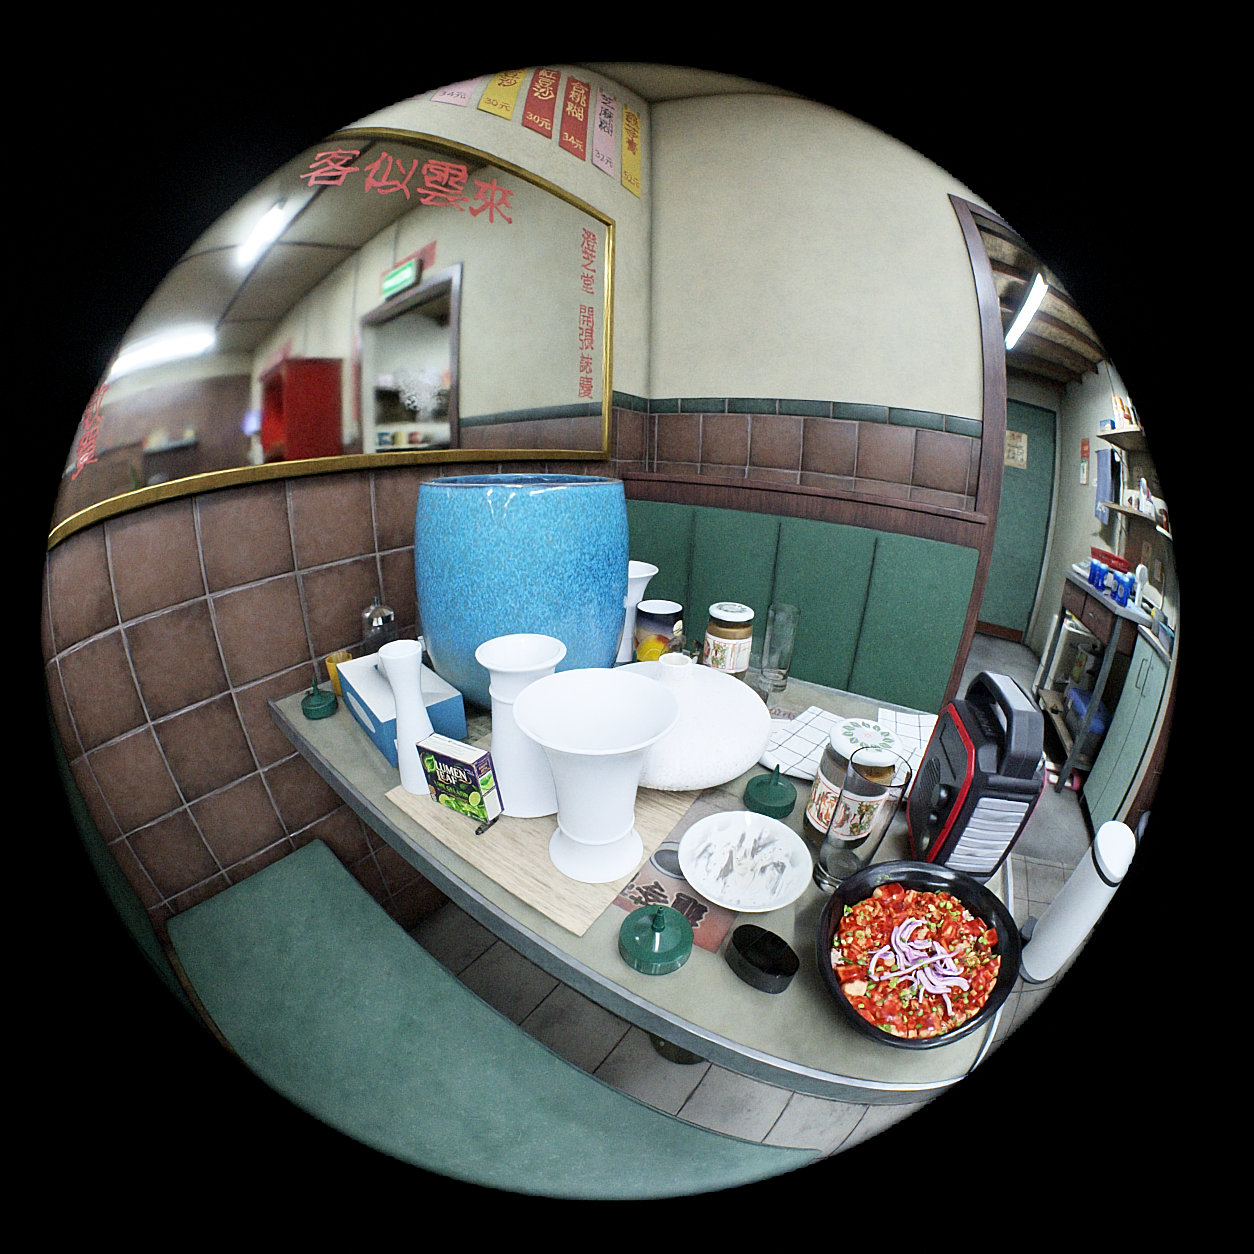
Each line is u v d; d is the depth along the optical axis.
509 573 0.492
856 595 1.029
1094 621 1.251
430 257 0.645
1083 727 1.214
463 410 0.823
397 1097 0.319
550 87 0.601
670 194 1.076
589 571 0.529
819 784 0.391
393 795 0.461
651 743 0.307
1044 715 1.918
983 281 0.692
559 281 0.920
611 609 0.579
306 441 0.590
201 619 0.518
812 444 1.146
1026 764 0.261
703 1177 0.225
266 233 0.380
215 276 0.349
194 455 0.446
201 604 0.515
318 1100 0.256
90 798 0.333
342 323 0.568
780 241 0.977
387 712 0.508
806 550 1.072
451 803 0.438
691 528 1.233
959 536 0.881
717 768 0.434
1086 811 1.142
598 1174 0.244
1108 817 0.878
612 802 0.349
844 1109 0.496
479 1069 0.388
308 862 0.669
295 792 0.695
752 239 1.016
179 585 0.479
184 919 0.455
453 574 0.501
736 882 0.365
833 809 0.374
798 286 1.007
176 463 0.425
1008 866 0.329
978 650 2.841
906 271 0.823
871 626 1.027
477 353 0.808
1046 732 1.759
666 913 0.325
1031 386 2.329
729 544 1.184
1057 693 1.790
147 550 0.424
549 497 0.482
